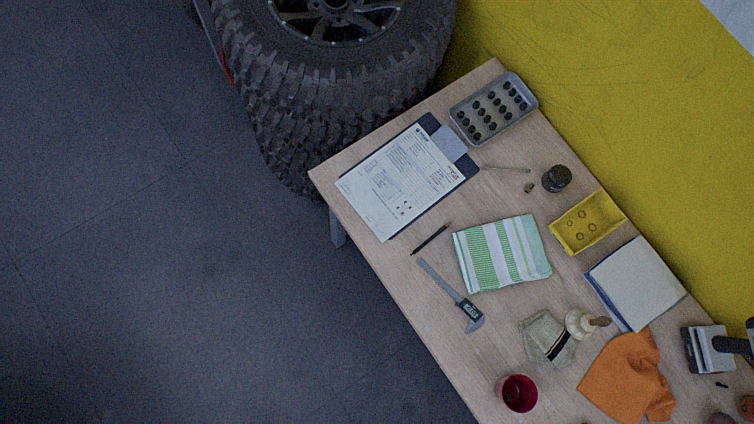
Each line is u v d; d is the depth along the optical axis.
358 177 1.448
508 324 1.373
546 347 1.343
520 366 1.347
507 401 1.315
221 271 2.228
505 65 1.585
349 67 1.354
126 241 2.234
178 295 2.190
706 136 1.112
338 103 1.404
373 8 1.459
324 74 1.343
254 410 2.094
